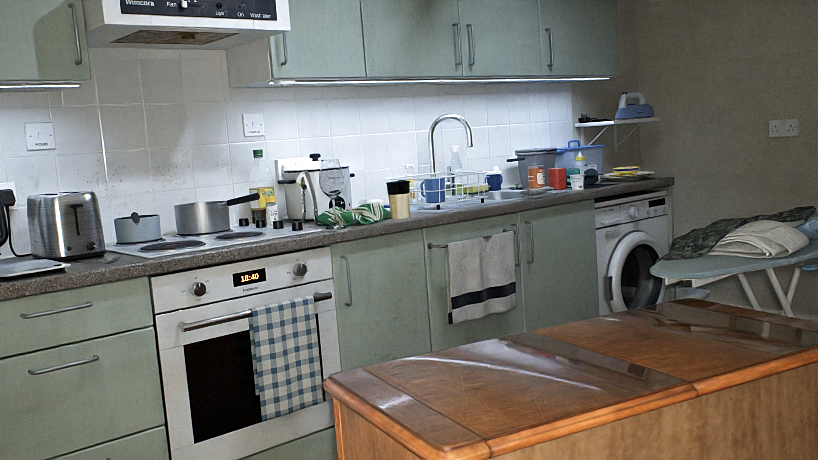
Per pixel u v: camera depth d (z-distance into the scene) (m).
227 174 2.906
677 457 1.257
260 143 2.988
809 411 1.399
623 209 3.578
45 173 2.497
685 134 4.387
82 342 2.040
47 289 1.956
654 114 4.518
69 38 2.229
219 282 2.277
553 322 3.270
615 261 3.515
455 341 2.908
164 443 2.195
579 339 1.525
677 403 1.248
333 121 3.200
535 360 1.409
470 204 3.124
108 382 2.086
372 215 2.666
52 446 2.001
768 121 4.024
